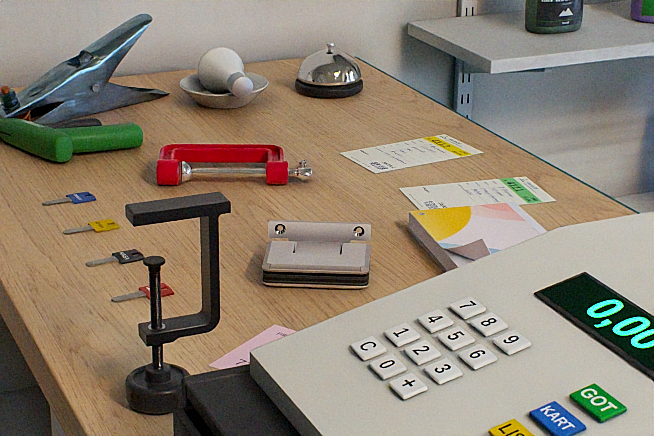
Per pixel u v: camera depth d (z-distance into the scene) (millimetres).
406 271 1189
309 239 1199
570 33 1851
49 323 1085
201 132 1547
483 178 1414
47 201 1332
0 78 1709
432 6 1931
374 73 1788
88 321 1089
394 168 1436
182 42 1793
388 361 750
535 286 800
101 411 956
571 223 1299
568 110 2092
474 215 1266
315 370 762
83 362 1024
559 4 1828
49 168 1427
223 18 1806
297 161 1457
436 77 1974
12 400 1803
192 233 1265
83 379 999
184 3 1776
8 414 1768
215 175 1380
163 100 1662
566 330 752
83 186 1378
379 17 1902
